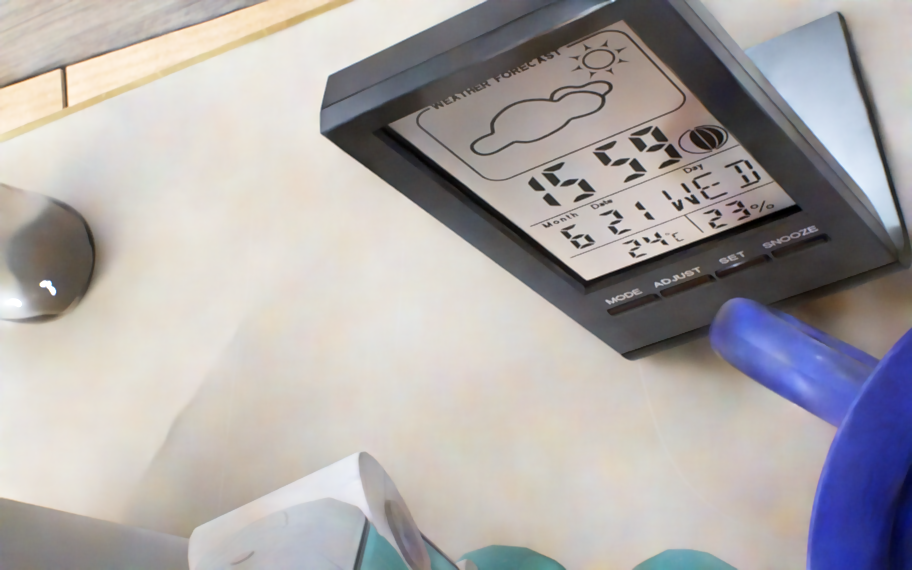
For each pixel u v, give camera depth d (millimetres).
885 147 362
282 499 147
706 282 340
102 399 474
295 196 449
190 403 456
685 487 373
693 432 375
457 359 412
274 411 440
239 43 471
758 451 366
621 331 359
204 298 460
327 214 442
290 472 434
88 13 1635
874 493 244
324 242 441
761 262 334
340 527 134
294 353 440
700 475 372
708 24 277
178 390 459
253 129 461
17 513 350
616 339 362
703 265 335
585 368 392
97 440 473
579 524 386
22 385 493
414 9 438
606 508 383
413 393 417
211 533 147
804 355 258
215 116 469
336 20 451
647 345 366
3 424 494
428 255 422
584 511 386
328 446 429
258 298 450
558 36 266
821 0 376
